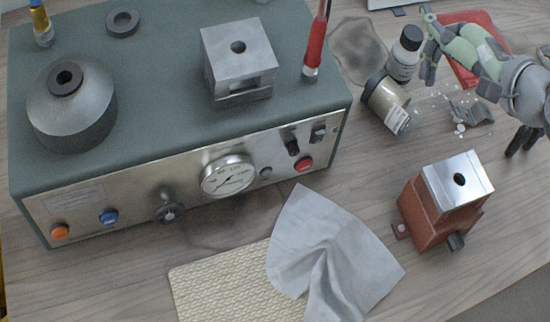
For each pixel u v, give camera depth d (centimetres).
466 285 63.1
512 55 86.3
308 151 62.8
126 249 61.3
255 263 61.7
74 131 47.5
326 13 83.4
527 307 156.3
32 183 48.0
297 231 64.2
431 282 62.9
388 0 87.0
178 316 57.3
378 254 64.0
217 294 59.2
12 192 47.3
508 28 91.0
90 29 59.3
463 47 55.0
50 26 55.3
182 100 55.0
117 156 50.6
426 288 62.4
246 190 64.9
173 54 58.3
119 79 55.7
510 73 48.7
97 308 57.0
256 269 61.3
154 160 52.3
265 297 59.6
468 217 61.2
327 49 61.1
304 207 66.5
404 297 61.6
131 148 51.3
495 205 69.9
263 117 54.9
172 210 57.8
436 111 77.7
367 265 63.2
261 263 61.8
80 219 55.4
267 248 62.9
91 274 59.0
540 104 43.7
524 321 153.6
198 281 59.8
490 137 76.3
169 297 58.8
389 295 61.6
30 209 50.1
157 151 51.6
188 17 61.6
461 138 75.5
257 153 58.6
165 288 59.3
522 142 69.7
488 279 63.7
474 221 62.9
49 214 52.1
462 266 64.4
